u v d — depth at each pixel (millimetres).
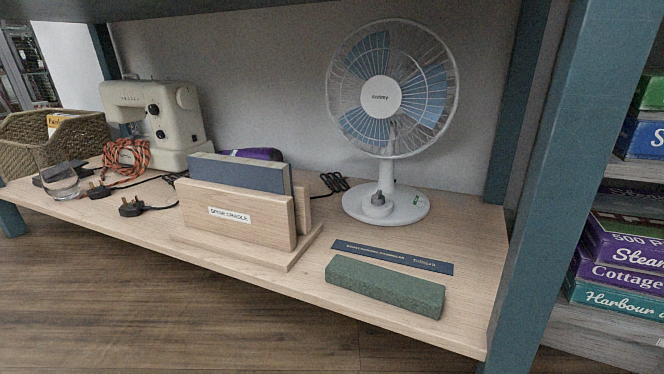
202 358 546
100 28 1060
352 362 531
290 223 518
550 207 271
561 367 514
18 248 878
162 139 928
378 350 551
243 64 937
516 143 649
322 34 800
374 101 562
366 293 456
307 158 973
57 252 855
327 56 817
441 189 829
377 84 549
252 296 681
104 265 796
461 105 728
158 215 710
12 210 918
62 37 1245
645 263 441
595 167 246
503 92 655
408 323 413
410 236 604
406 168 848
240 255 544
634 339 468
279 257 528
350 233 620
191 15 946
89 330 608
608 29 212
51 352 565
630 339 485
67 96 1393
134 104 939
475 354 381
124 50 1127
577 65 226
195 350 561
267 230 538
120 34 1103
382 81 543
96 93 1296
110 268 784
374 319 431
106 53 1088
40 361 549
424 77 517
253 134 1027
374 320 431
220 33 928
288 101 921
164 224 672
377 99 558
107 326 616
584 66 224
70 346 576
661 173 381
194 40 978
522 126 693
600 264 467
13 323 629
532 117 678
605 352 510
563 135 246
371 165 889
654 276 448
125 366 536
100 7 692
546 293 303
